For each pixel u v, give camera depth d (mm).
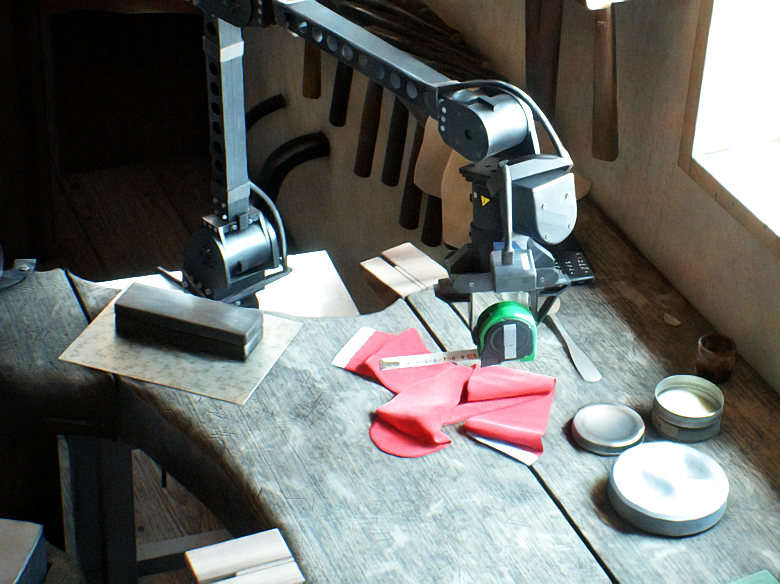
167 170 3988
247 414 1988
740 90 2170
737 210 2111
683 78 2195
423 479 1918
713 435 2024
